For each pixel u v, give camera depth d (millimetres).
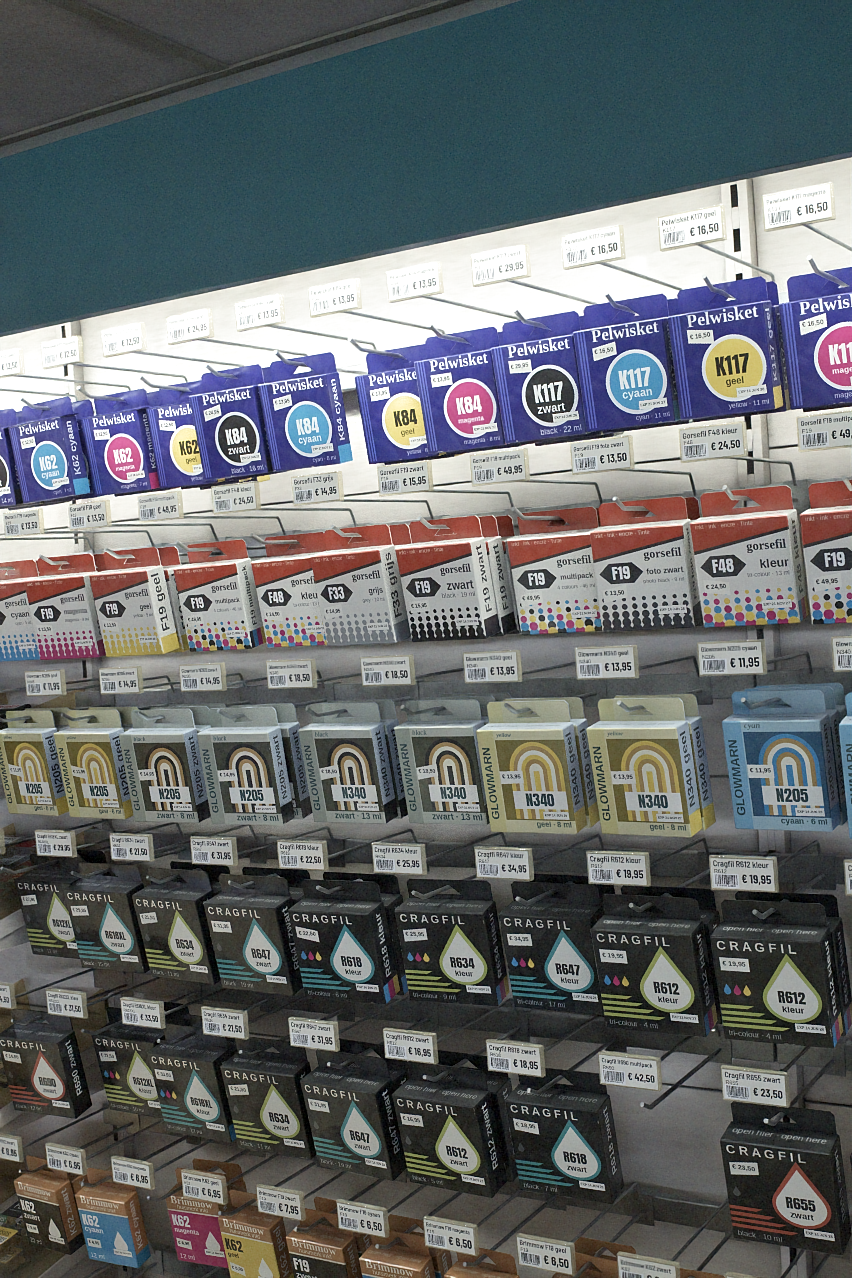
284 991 1794
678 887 1579
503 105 1370
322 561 1719
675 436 1743
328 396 1714
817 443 1360
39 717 2029
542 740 1582
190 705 1947
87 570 1950
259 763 1787
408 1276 1700
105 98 2226
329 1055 1773
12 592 2001
